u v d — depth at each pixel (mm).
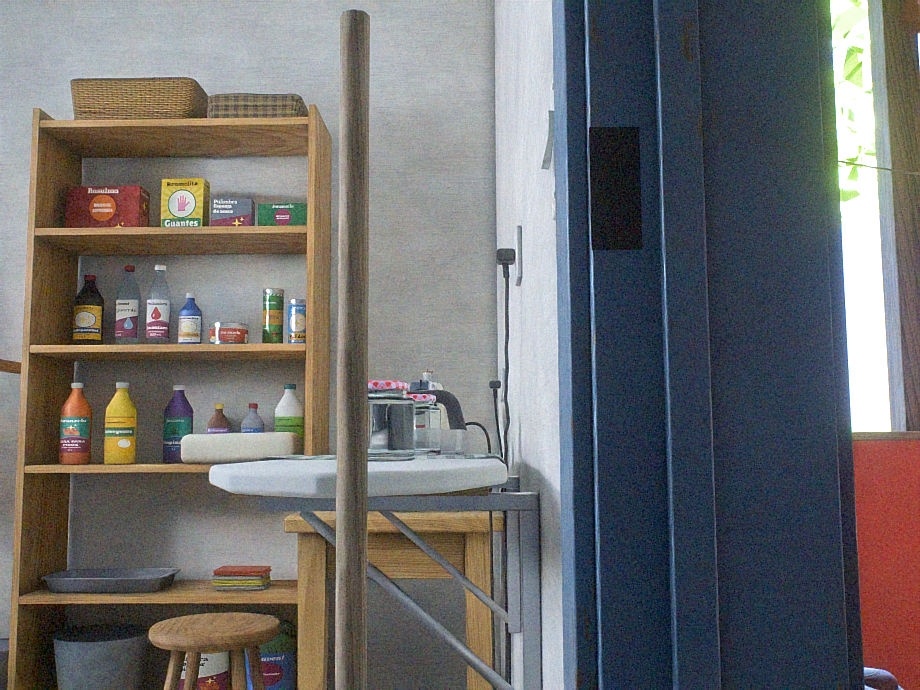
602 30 603
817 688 557
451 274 3133
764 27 601
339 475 707
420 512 2036
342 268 723
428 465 965
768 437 573
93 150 3094
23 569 2744
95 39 3245
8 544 3066
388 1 3239
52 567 2931
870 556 3009
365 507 709
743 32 601
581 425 588
